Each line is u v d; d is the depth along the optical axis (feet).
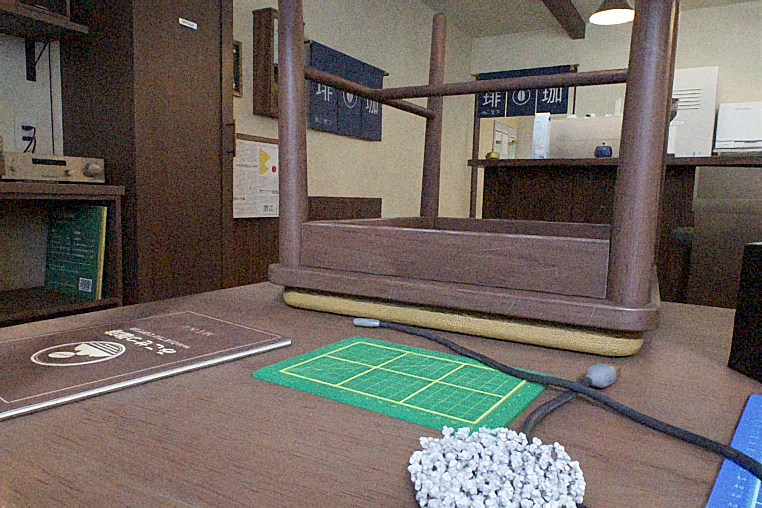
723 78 14.639
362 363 1.360
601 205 9.200
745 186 5.551
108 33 6.260
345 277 1.831
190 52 6.747
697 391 1.251
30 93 6.532
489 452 0.758
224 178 7.343
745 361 1.381
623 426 1.042
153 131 6.383
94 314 1.840
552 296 1.536
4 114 6.312
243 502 0.750
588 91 16.380
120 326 1.591
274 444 0.924
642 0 1.388
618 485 0.824
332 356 1.411
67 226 6.366
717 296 5.226
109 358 1.289
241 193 9.219
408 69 14.504
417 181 15.466
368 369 1.314
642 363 1.456
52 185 5.448
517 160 9.025
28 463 0.841
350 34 12.094
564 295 1.558
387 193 14.051
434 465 0.753
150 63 6.283
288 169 1.980
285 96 1.956
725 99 14.650
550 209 9.636
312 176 11.313
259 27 9.472
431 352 1.474
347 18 11.950
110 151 6.406
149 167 6.344
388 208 14.156
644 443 0.971
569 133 9.650
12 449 0.884
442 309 1.715
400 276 1.825
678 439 0.992
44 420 0.996
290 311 1.971
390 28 13.547
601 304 1.444
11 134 6.389
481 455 0.770
